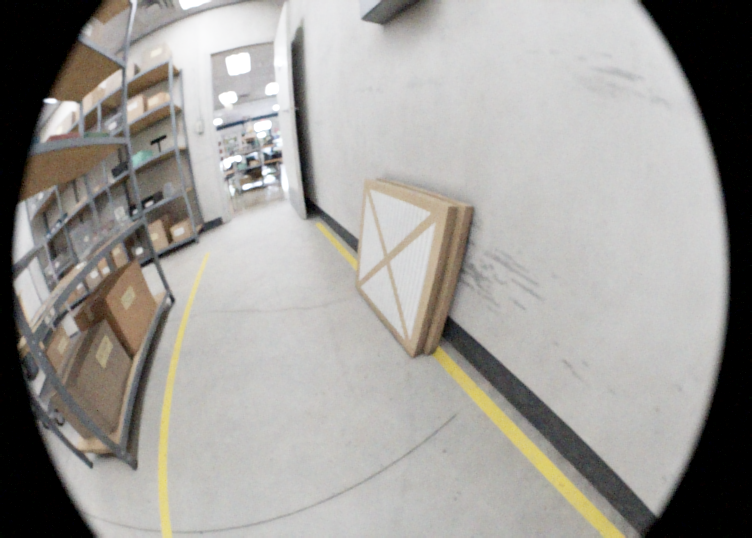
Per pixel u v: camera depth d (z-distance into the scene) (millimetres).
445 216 551
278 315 983
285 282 1211
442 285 654
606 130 180
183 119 1548
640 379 168
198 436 469
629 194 176
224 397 613
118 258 1357
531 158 360
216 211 2275
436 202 572
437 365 728
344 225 1553
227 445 473
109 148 425
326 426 568
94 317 389
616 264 233
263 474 426
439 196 613
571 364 357
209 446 453
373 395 653
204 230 2241
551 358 414
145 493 215
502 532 256
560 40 171
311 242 1643
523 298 477
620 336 231
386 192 778
